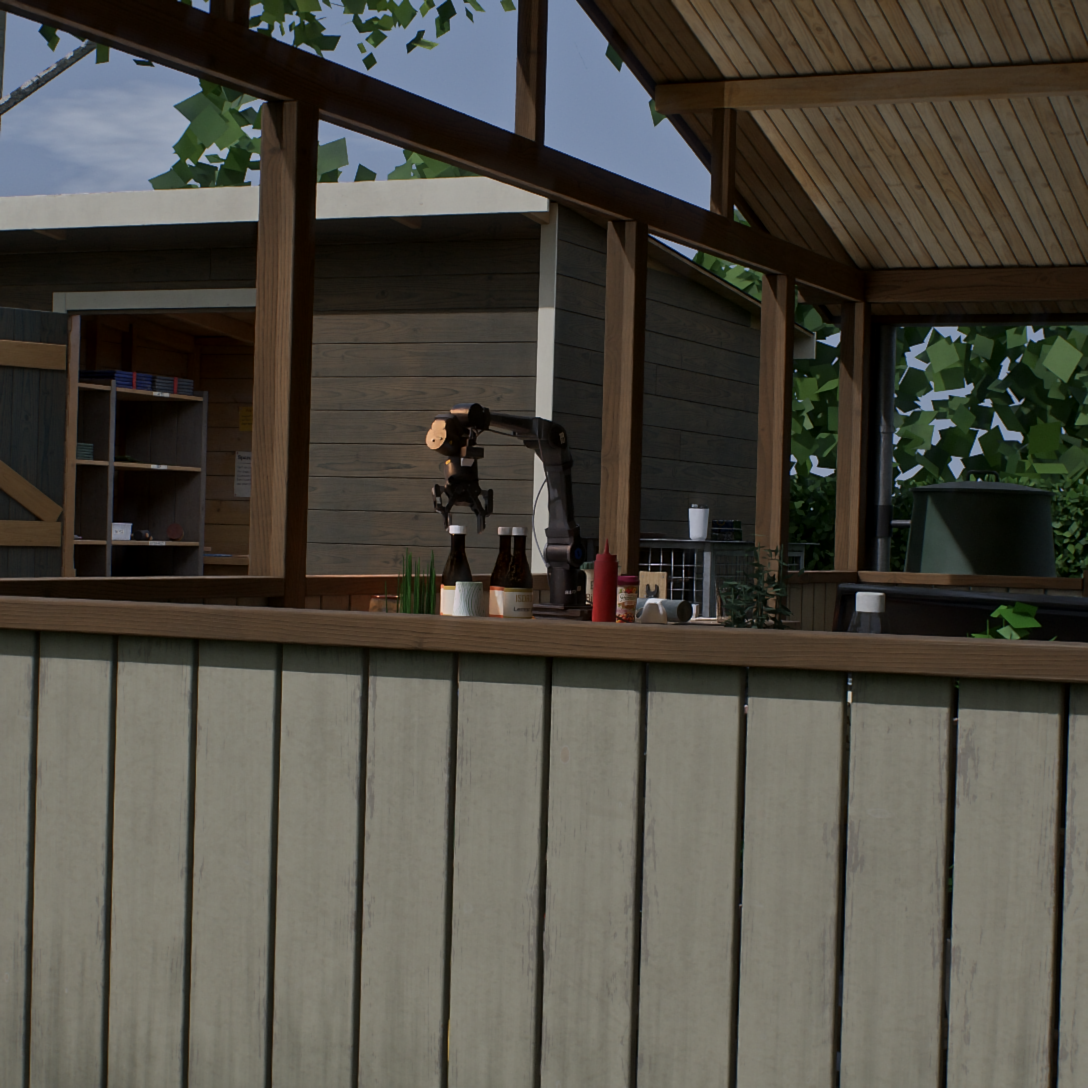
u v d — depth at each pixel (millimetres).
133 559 12985
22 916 3093
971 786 2585
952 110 7326
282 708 2937
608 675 2760
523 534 4937
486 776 2822
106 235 10486
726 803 2700
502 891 2812
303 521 4937
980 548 8713
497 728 2817
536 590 6116
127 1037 3025
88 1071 3049
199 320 12668
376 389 9929
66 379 10564
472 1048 2826
